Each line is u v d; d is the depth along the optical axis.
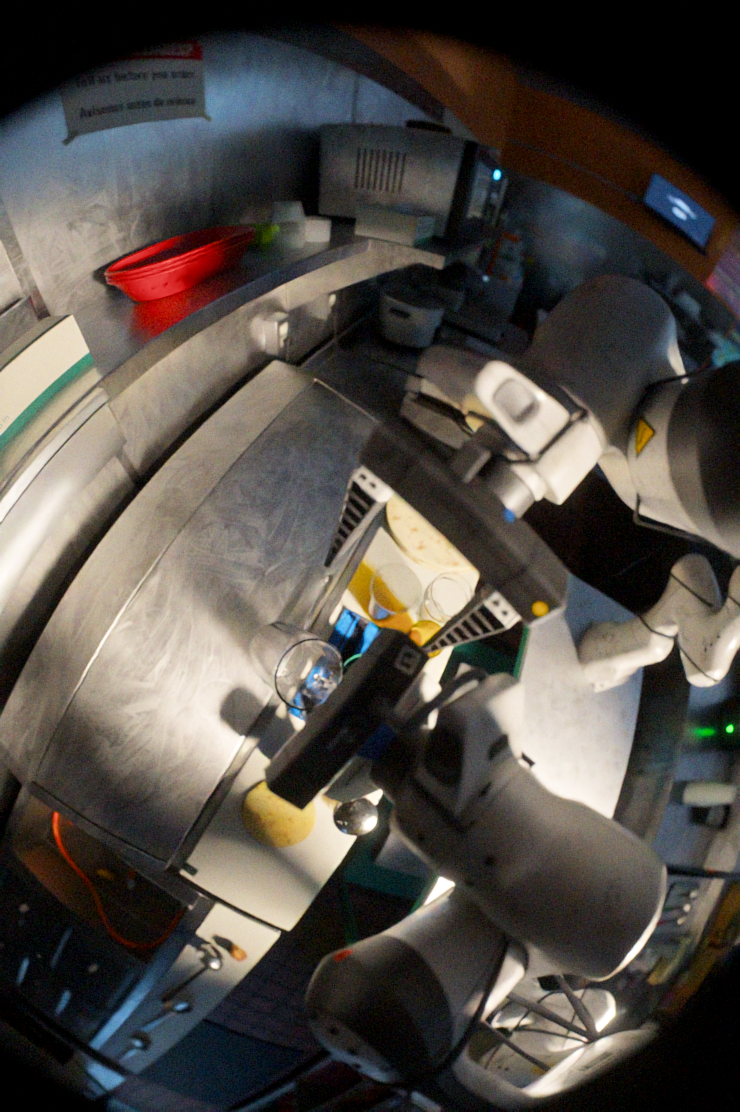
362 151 0.316
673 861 0.414
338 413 0.791
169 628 0.579
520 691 0.166
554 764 0.570
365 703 0.183
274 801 0.569
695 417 0.070
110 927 0.458
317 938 1.048
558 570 0.139
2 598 0.222
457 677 0.161
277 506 0.691
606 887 0.069
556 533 1.894
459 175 0.302
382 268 0.558
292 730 0.625
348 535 0.263
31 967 0.287
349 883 1.175
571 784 0.549
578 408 0.132
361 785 0.215
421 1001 0.065
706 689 0.633
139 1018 0.290
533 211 1.607
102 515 0.626
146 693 0.543
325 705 0.194
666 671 0.802
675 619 0.397
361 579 0.743
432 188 0.360
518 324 3.091
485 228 0.791
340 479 0.754
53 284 0.247
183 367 0.607
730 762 0.507
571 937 0.063
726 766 0.506
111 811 0.469
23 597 0.497
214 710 0.579
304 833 0.547
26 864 0.468
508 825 0.123
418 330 1.017
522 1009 0.172
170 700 0.556
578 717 0.607
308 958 0.993
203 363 0.653
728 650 0.262
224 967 0.427
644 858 0.071
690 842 0.425
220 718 0.580
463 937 0.104
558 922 0.072
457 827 0.130
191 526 0.625
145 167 0.189
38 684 0.491
